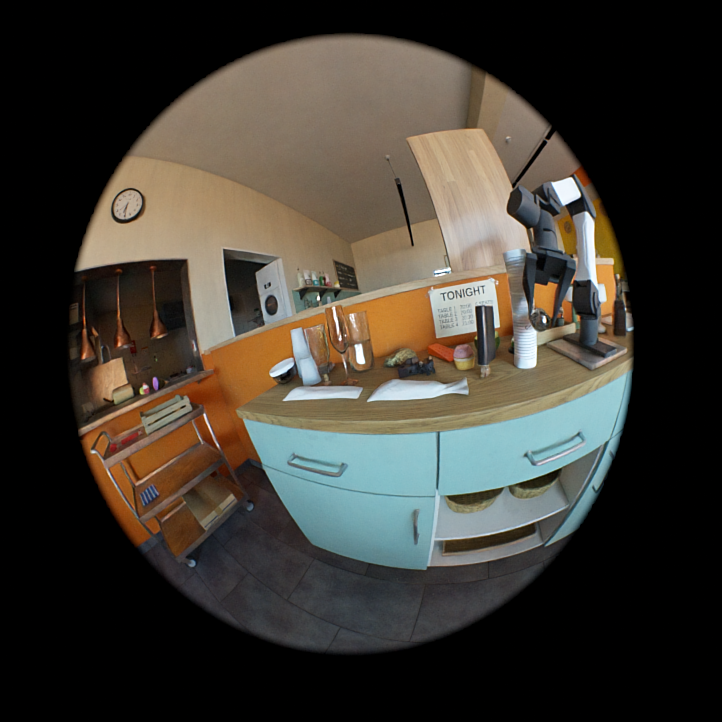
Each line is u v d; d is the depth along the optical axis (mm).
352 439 363
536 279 230
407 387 369
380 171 2162
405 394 366
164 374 3086
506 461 240
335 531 504
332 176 2126
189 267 1170
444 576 366
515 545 278
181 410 769
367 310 749
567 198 131
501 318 545
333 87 700
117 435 440
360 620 247
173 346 3425
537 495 292
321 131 1254
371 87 724
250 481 1261
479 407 257
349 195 2728
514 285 286
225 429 1354
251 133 976
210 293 1390
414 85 646
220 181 1358
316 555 628
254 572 470
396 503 361
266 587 393
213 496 799
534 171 1346
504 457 241
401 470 334
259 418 472
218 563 451
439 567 423
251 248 1886
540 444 203
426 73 463
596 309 148
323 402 462
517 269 268
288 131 1134
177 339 3555
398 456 330
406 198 3056
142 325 2580
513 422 228
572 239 1987
